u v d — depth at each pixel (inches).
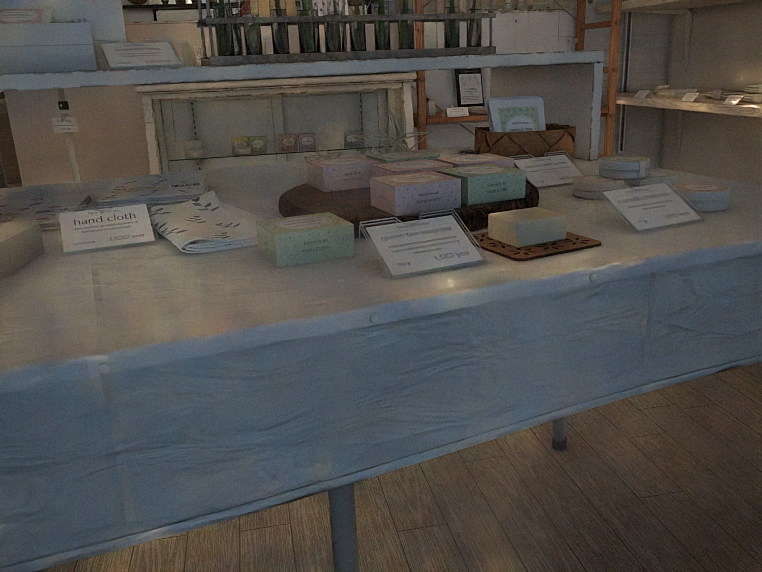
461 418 25.34
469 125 131.50
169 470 21.56
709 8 125.46
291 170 52.50
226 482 22.42
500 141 43.86
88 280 26.90
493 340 24.94
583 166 48.77
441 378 24.53
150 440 21.06
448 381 24.68
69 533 20.88
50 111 116.73
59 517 20.63
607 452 65.76
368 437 24.03
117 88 117.71
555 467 63.72
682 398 75.29
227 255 29.55
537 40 129.30
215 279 26.30
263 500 23.12
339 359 22.77
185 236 30.87
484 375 25.21
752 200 35.83
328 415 23.19
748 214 32.95
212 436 21.80
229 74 39.78
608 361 27.35
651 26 136.04
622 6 123.17
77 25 39.03
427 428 24.88
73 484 20.53
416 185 30.95
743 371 80.93
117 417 20.48
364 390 23.46
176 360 20.65
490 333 24.80
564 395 26.96
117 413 20.45
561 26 129.41
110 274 27.59
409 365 23.87
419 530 55.99
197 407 21.35
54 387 19.57
